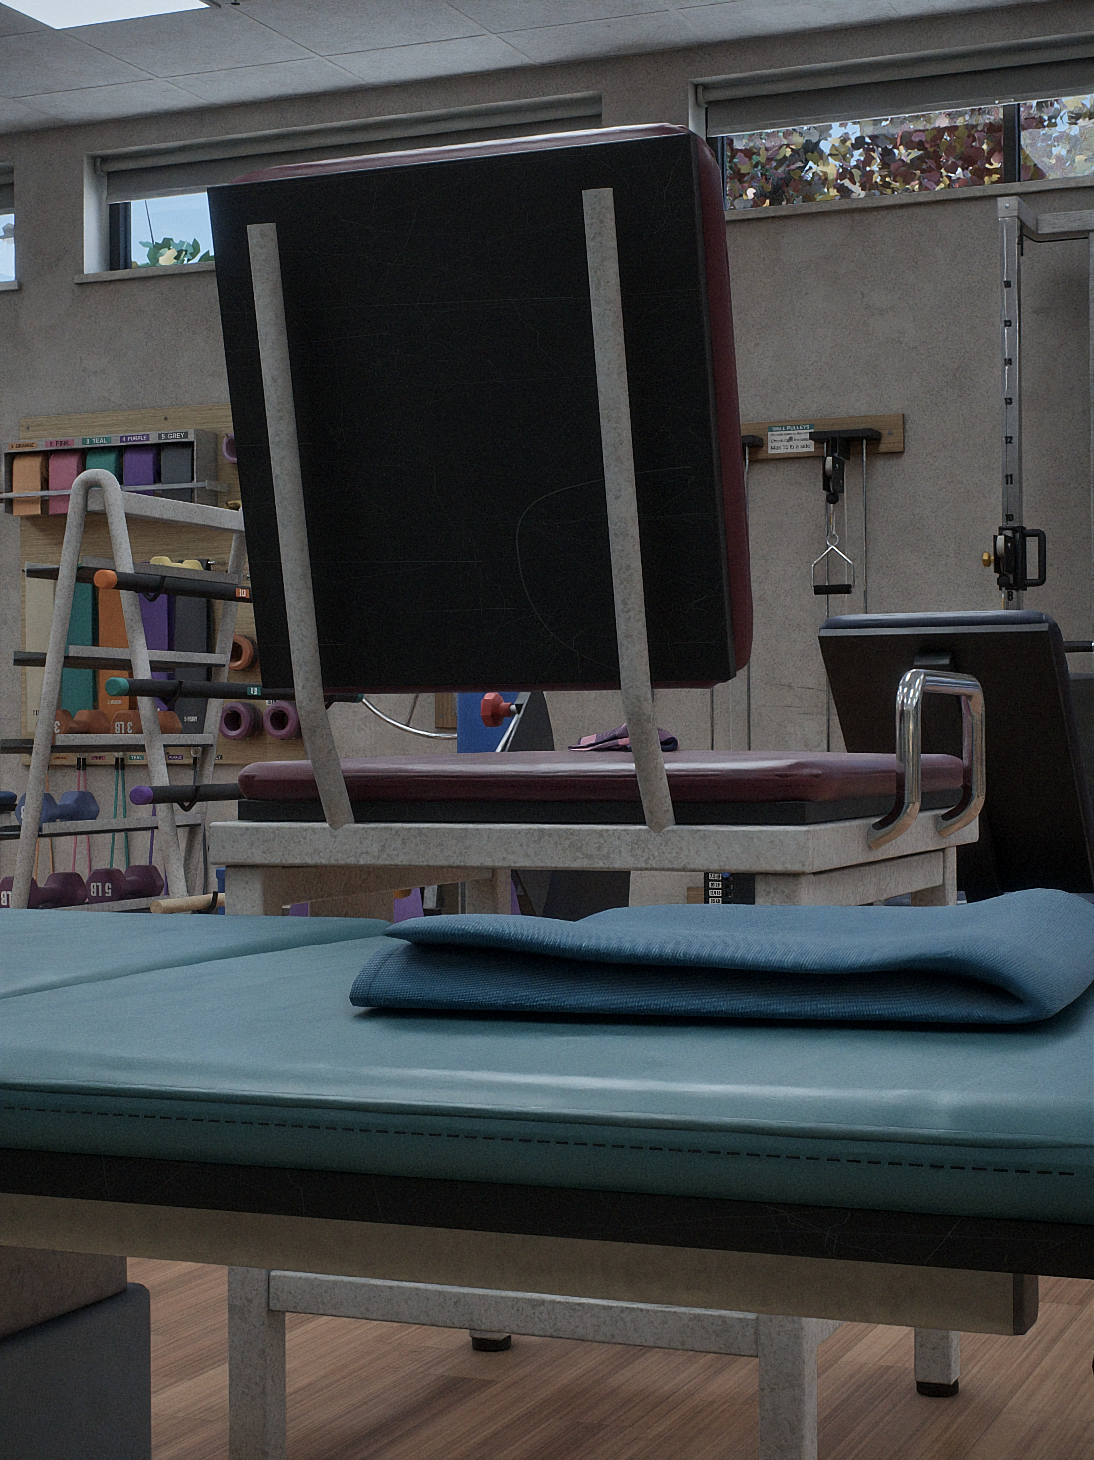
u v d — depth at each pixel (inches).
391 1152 34.08
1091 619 283.23
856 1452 88.21
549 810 80.87
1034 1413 93.13
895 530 292.46
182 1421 92.91
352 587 81.13
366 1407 94.69
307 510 81.17
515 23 292.07
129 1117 35.67
